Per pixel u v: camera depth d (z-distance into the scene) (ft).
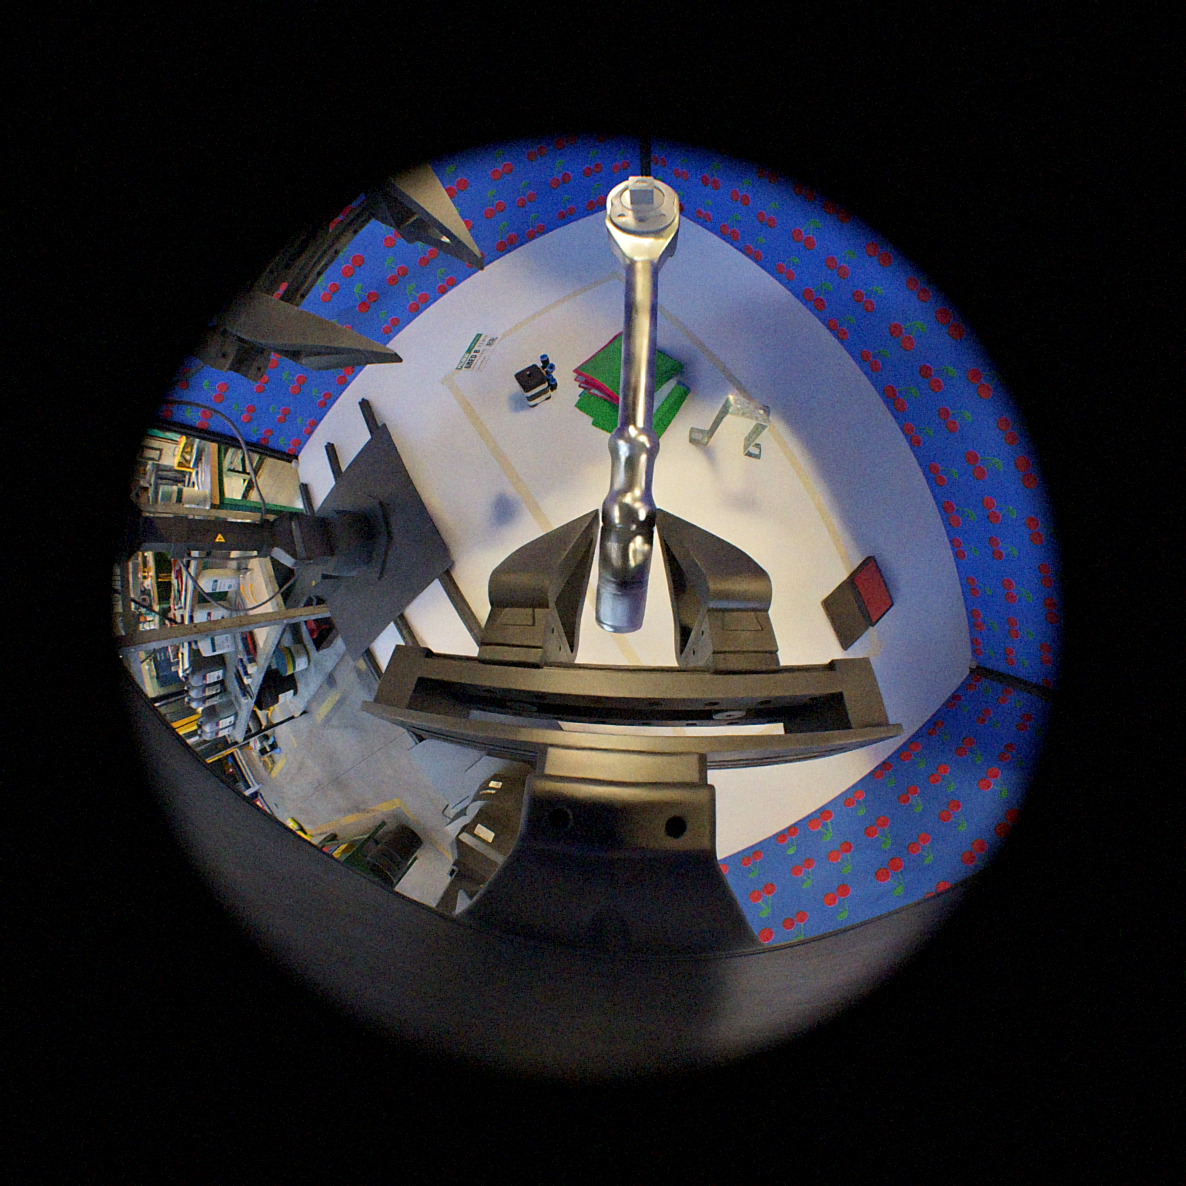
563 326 1.242
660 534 0.419
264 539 0.846
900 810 0.895
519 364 1.313
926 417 0.768
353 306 0.940
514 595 0.255
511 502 1.426
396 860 4.325
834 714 0.186
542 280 1.196
